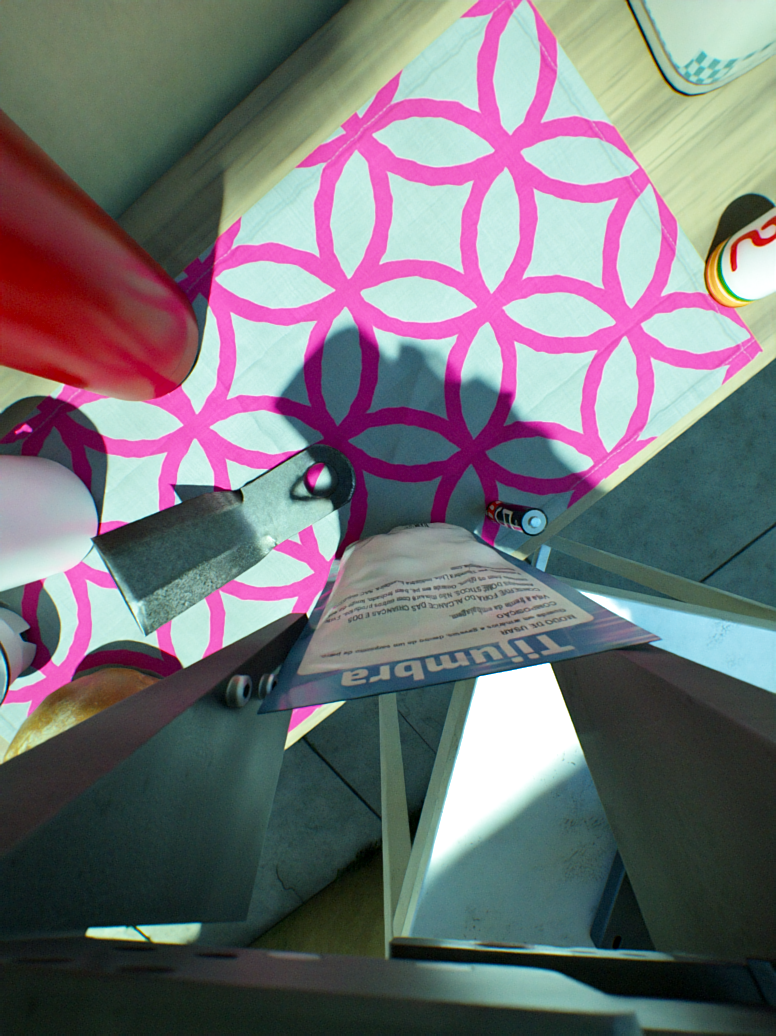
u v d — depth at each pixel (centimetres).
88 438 19.5
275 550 20.5
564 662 9.8
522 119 18.1
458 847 25.9
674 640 24.4
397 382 19.5
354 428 19.7
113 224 13.1
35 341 11.5
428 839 27.0
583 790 25.6
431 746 110.1
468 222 18.6
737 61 16.6
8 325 10.5
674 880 5.9
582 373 19.7
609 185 18.6
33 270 10.0
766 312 19.6
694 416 20.2
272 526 19.5
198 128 18.7
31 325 10.9
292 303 18.9
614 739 7.5
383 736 54.5
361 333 19.2
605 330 19.4
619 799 7.4
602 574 104.8
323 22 18.6
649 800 6.4
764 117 18.5
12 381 19.1
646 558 104.5
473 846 25.9
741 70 17.4
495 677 24.4
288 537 19.5
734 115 18.4
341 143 18.1
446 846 25.9
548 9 17.6
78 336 12.4
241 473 19.9
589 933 27.1
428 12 17.5
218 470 19.9
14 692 21.1
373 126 18.0
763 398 99.7
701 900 5.3
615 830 7.6
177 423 19.5
